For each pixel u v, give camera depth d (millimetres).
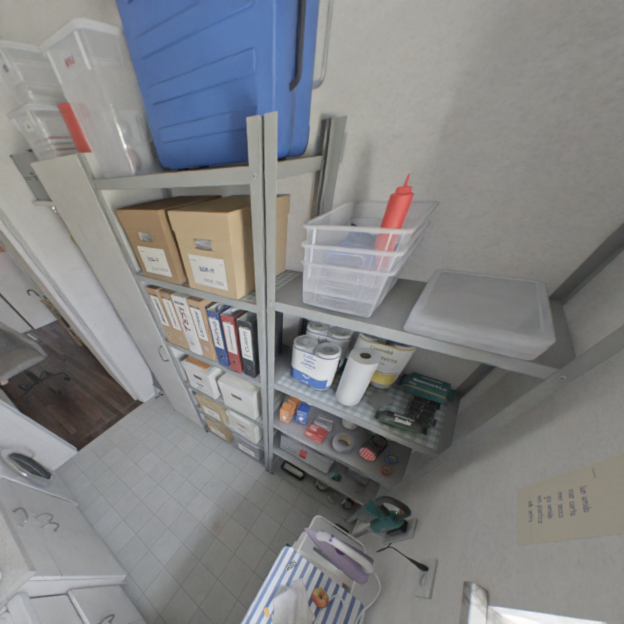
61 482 2067
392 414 819
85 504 1967
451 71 492
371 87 566
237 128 549
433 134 559
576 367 423
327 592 799
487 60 462
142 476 2105
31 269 1629
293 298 738
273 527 1735
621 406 391
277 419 1359
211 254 765
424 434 787
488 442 695
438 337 537
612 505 333
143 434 2434
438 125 546
